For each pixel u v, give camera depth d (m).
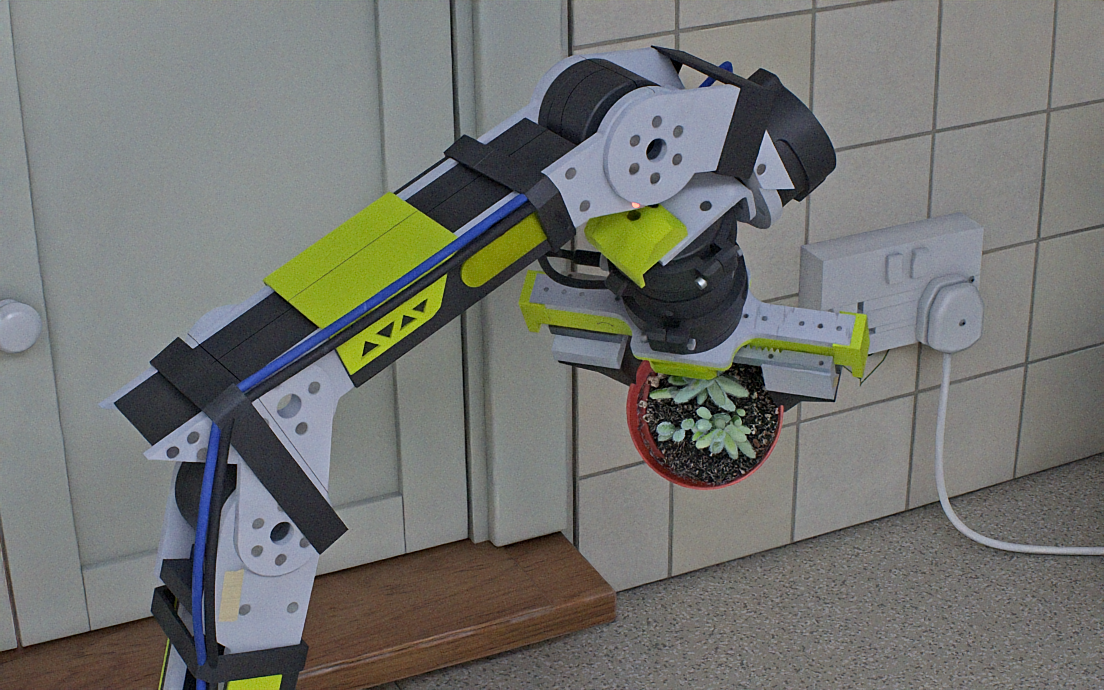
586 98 0.978
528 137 0.987
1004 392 1.689
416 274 0.919
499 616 1.457
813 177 1.036
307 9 1.331
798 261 1.547
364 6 1.346
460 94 1.385
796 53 1.471
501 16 1.358
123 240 1.347
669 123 0.969
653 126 0.966
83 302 1.353
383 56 1.357
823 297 1.529
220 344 0.952
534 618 1.466
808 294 1.546
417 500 1.513
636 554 1.601
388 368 1.467
